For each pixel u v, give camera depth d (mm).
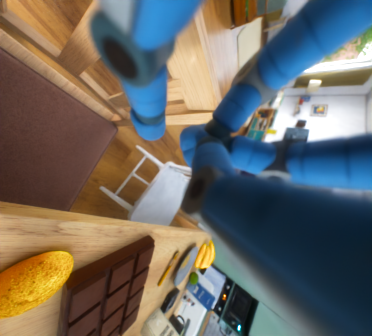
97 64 665
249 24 2049
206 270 2106
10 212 126
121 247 259
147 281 380
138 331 425
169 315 668
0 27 413
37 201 328
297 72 52
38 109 287
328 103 3423
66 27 537
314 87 3200
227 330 1845
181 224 1024
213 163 50
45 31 494
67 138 345
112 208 985
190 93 213
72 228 174
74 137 358
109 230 225
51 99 300
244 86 63
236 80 68
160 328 438
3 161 266
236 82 67
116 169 928
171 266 465
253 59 62
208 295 705
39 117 291
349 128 2890
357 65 2797
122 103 325
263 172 68
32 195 317
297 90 3850
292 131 3376
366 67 2734
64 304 172
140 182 1147
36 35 209
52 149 326
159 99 58
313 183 55
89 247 202
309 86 3238
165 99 62
